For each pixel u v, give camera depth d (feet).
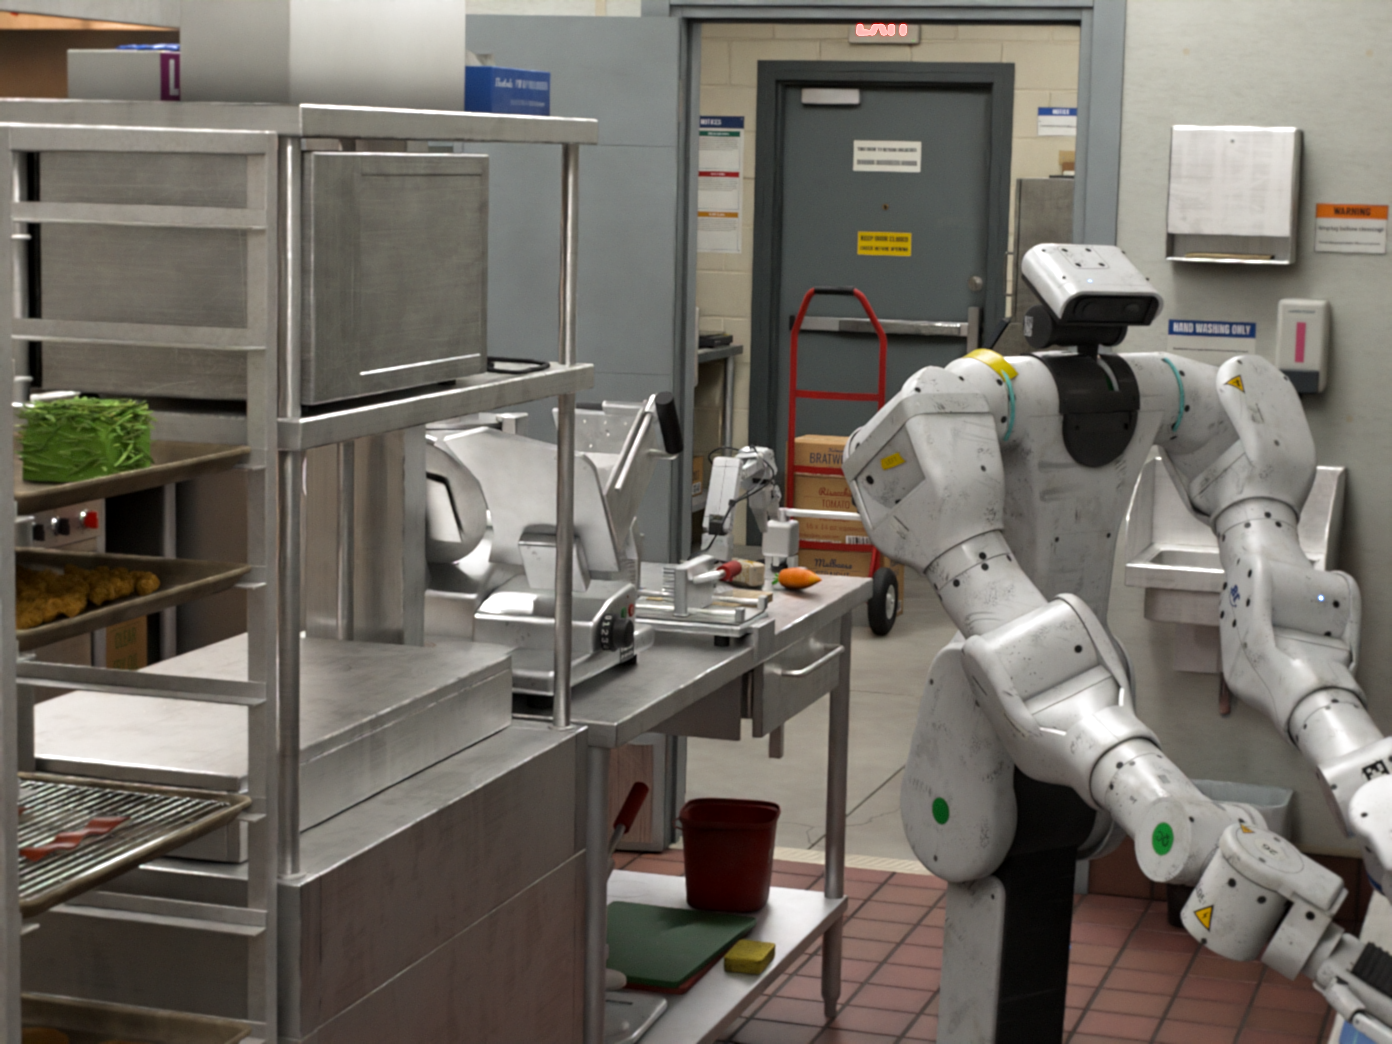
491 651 13.754
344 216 9.933
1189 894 20.310
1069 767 8.383
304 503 22.097
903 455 8.913
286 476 9.781
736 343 39.488
